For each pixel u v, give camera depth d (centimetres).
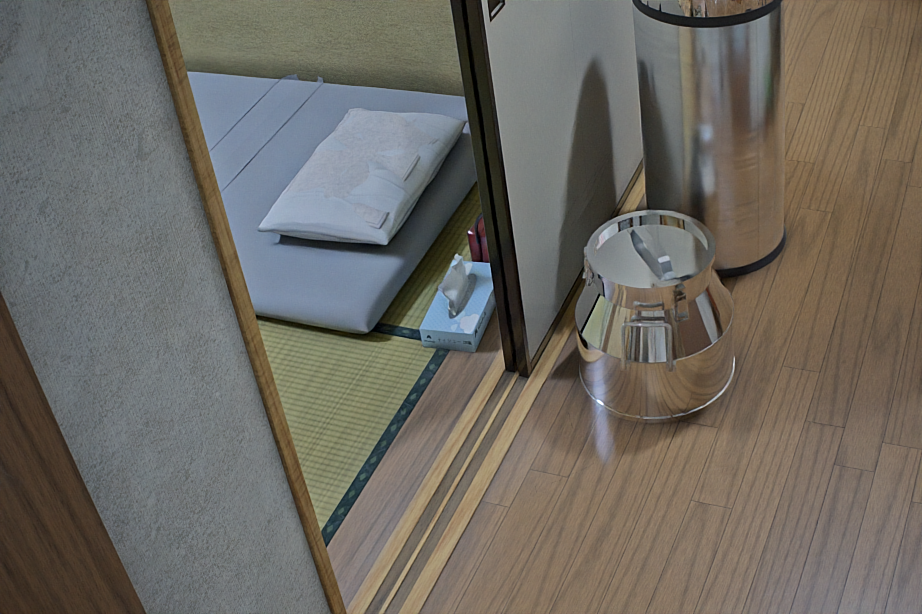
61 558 119.6
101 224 125.6
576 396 251.6
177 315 140.1
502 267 244.1
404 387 260.3
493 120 221.3
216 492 152.5
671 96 251.0
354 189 289.5
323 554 178.3
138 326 133.8
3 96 109.8
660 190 268.4
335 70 351.9
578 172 266.6
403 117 310.9
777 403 242.3
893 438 230.6
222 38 360.9
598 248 240.4
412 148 299.8
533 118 238.7
